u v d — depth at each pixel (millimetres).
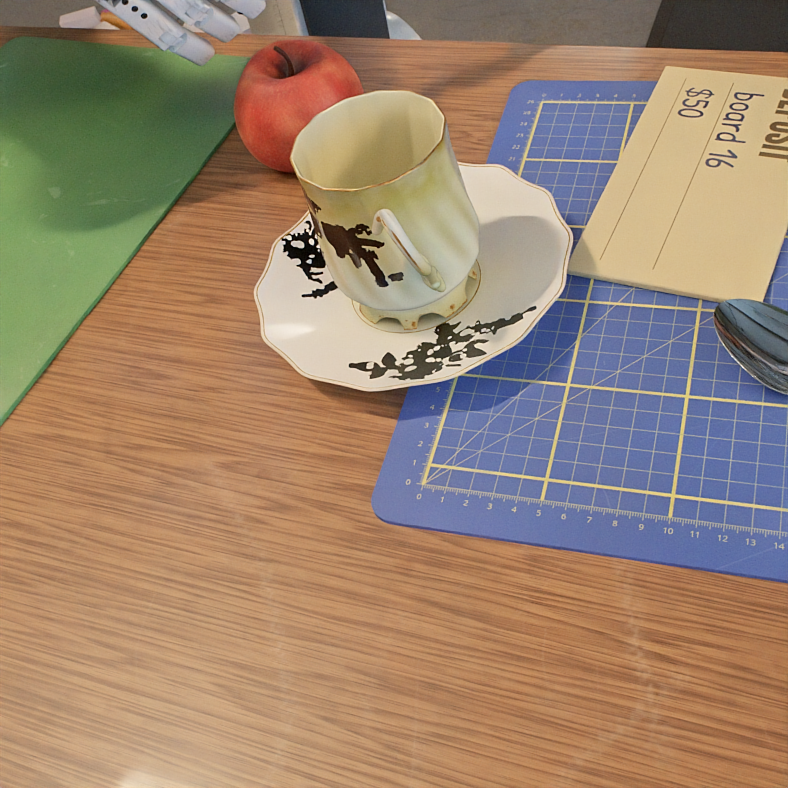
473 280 477
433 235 422
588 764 337
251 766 358
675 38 2106
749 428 405
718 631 358
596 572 381
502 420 430
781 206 473
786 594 362
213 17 539
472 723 353
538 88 571
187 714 375
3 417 486
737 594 365
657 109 534
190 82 641
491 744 347
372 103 441
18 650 406
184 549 422
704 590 368
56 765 372
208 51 564
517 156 538
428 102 425
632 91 554
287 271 497
